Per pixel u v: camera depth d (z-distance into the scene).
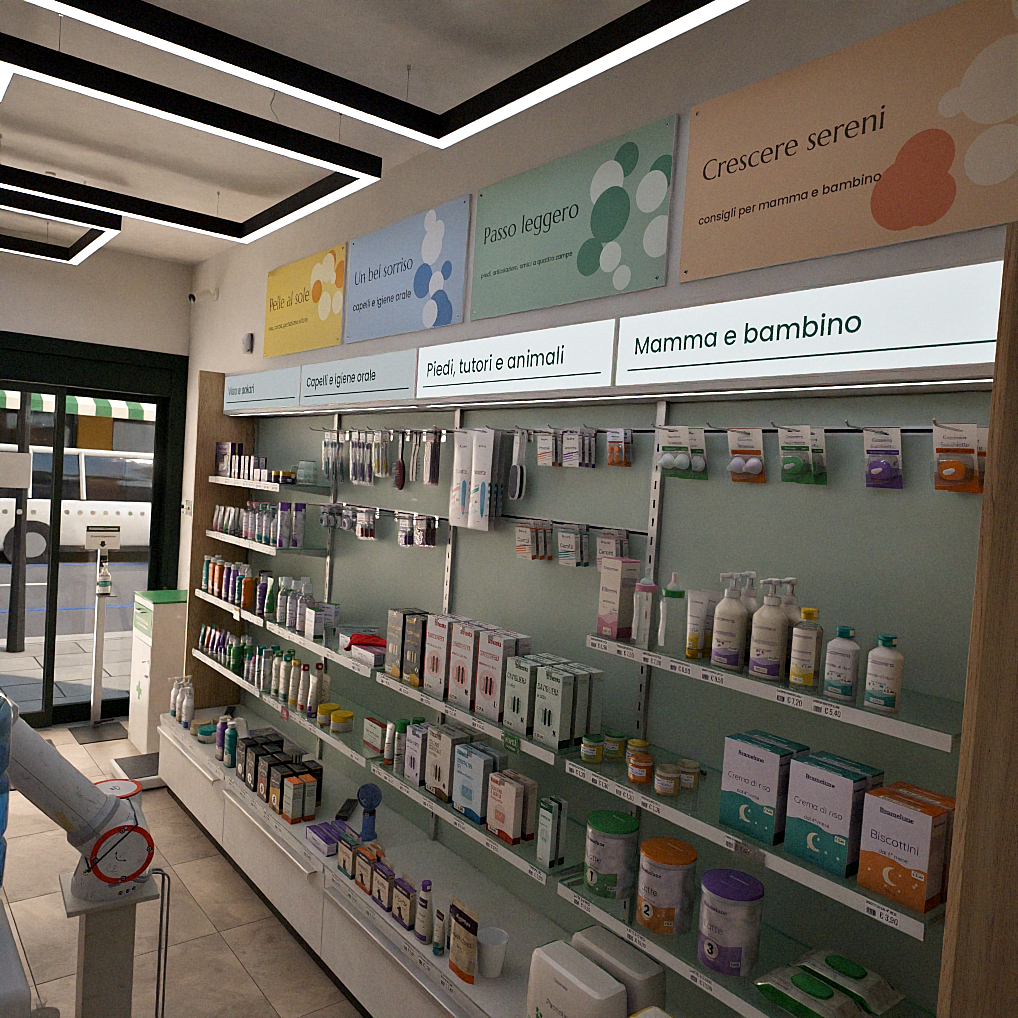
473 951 2.173
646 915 1.866
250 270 4.643
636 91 2.351
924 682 1.663
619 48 1.985
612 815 2.074
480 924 2.467
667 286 2.241
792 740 1.891
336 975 2.691
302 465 3.709
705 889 1.744
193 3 2.277
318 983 2.807
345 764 3.576
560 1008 1.885
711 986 1.693
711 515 2.087
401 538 3.152
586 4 2.159
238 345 4.759
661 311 1.990
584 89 2.521
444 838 2.973
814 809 1.552
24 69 2.302
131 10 2.035
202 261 5.297
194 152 3.398
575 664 2.251
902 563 1.704
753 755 1.657
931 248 1.691
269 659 3.625
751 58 2.047
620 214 2.370
